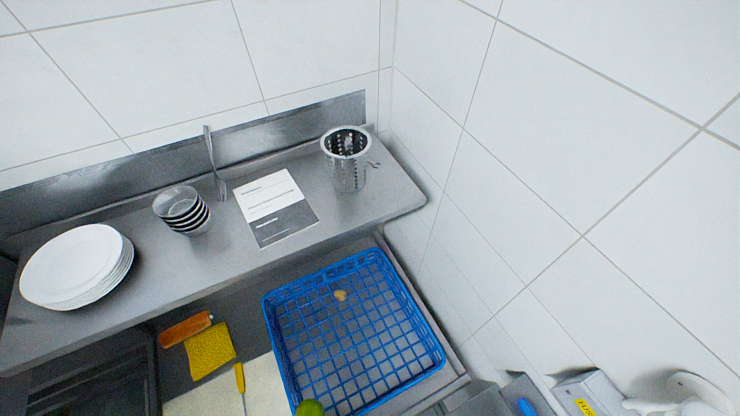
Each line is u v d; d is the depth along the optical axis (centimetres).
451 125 63.9
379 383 98.6
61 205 64.6
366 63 72.2
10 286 64.0
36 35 44.5
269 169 79.8
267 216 70.0
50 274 57.9
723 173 28.6
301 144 80.4
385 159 81.6
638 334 42.9
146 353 112.0
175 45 52.9
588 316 49.9
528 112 45.6
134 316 56.7
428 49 61.3
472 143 59.9
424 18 58.9
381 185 75.9
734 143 27.2
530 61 42.2
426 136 74.7
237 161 76.3
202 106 62.6
